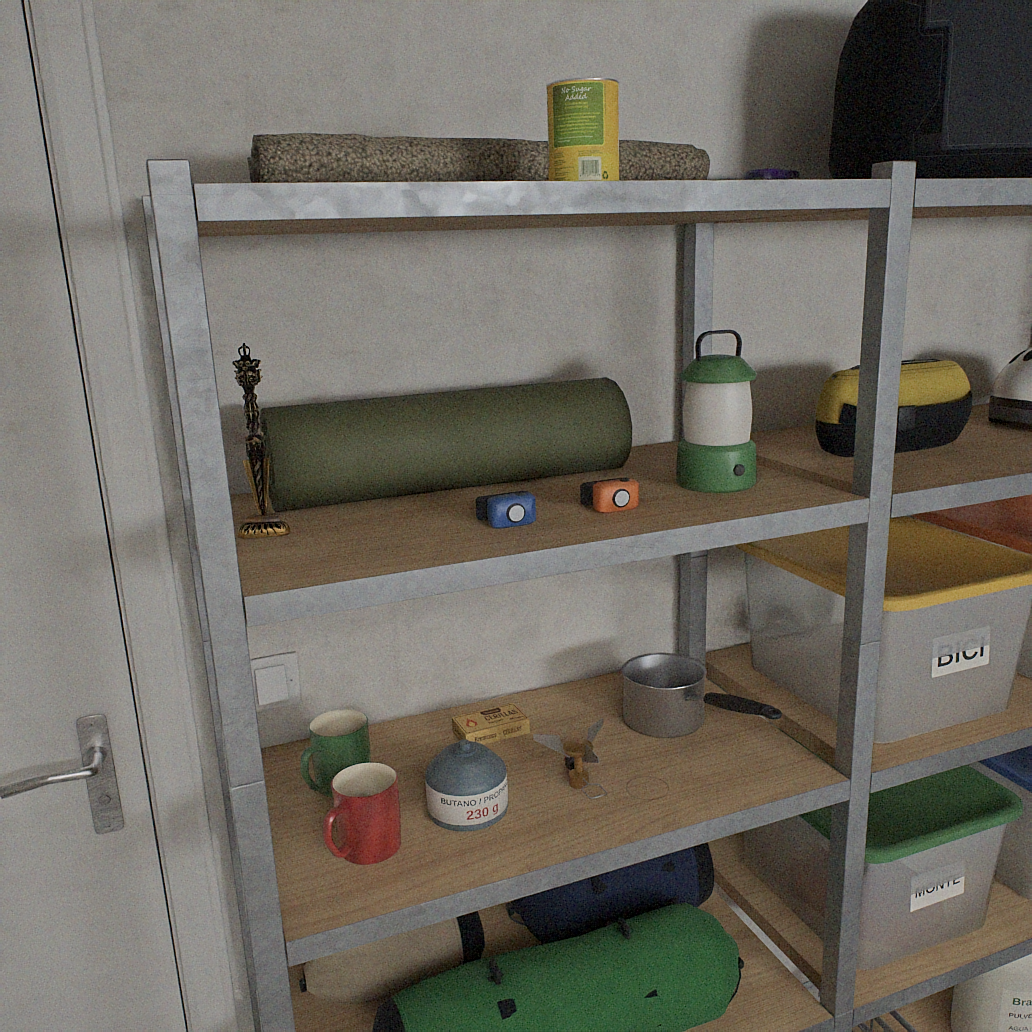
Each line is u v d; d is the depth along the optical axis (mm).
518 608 1542
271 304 1283
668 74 1421
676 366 1546
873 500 1170
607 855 1144
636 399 1533
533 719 1472
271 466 1173
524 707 1513
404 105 1287
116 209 1174
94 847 1372
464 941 1453
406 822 1214
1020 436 1500
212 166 1215
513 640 1553
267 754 1397
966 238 1712
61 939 1386
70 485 1244
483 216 941
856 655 1230
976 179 1112
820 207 1039
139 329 1219
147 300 1224
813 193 1031
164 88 1174
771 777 1286
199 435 848
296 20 1212
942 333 1744
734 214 1139
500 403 1259
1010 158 1236
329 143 1036
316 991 1404
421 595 969
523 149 1130
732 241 1530
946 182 1096
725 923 1582
